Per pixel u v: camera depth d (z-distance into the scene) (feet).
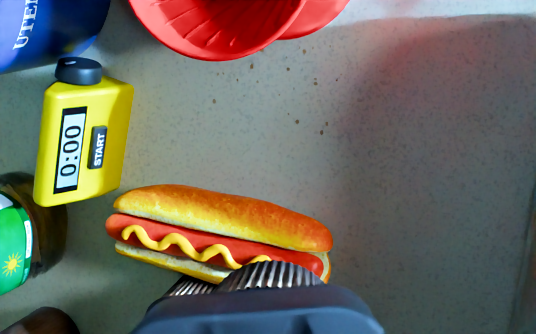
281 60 1.491
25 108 1.850
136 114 1.688
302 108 1.494
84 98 1.559
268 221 1.452
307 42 1.456
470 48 1.310
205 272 1.515
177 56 1.602
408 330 1.496
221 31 1.272
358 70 1.421
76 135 1.578
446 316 1.450
